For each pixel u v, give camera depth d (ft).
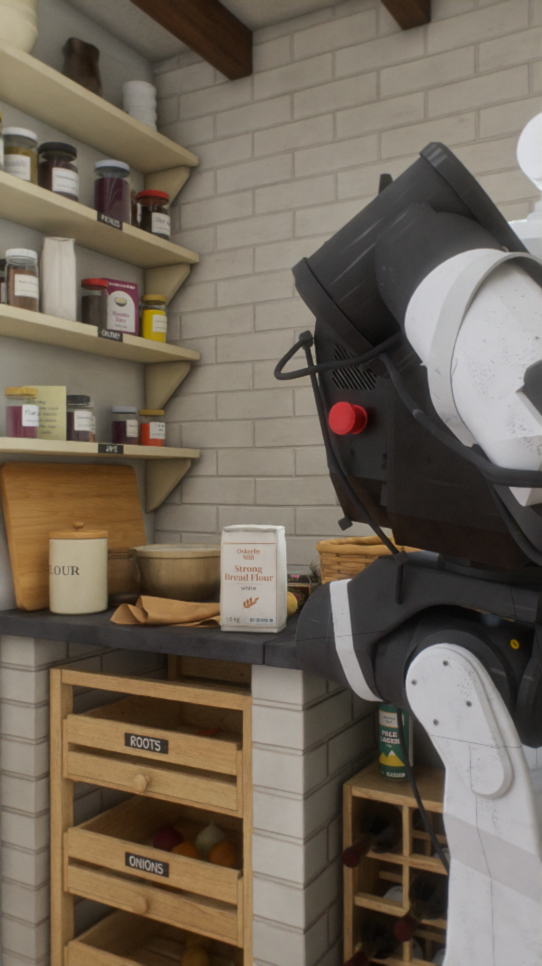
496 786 2.431
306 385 6.765
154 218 6.996
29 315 5.476
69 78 6.164
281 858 4.794
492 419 1.588
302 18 6.788
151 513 7.492
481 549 2.463
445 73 6.191
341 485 2.775
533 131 2.452
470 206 1.921
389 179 2.485
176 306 7.412
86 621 5.458
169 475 7.273
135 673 6.742
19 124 6.145
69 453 6.029
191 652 4.929
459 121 6.138
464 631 2.614
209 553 6.195
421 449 2.500
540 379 1.486
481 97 6.057
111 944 6.178
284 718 4.784
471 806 2.516
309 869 4.780
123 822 6.307
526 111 5.898
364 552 4.544
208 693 5.200
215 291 7.206
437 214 1.914
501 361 1.595
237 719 6.691
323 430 2.743
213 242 7.217
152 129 6.640
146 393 7.400
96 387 6.862
